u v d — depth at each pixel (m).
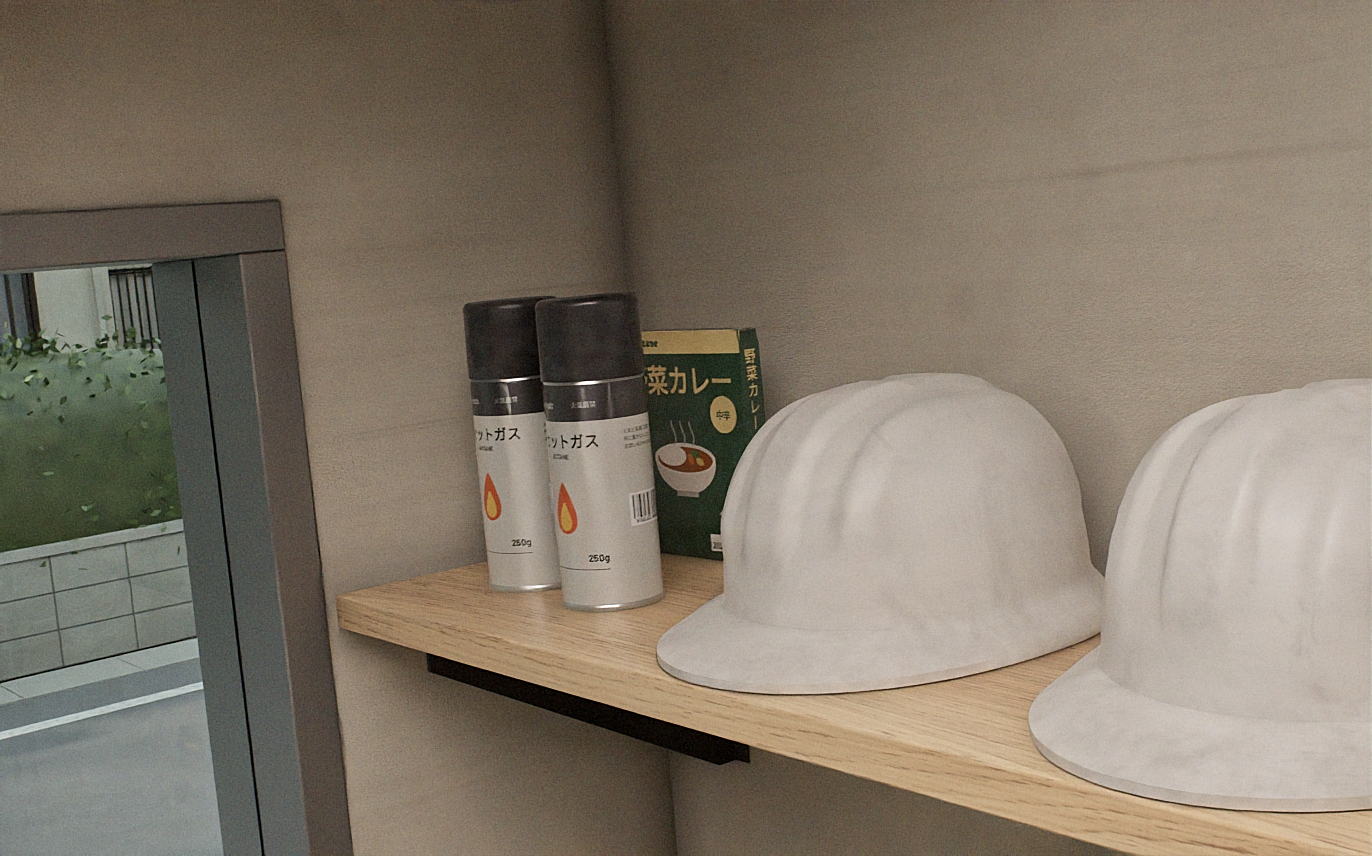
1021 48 0.970
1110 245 0.941
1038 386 0.996
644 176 1.270
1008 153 0.989
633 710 0.863
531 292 1.247
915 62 1.037
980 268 1.019
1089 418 0.969
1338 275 0.834
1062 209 0.963
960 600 0.815
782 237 1.156
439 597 1.089
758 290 1.184
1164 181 0.907
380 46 1.156
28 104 1.002
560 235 1.263
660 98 1.241
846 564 0.815
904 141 1.053
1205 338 0.900
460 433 1.211
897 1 1.041
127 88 1.041
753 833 1.278
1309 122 0.835
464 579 1.143
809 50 1.109
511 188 1.232
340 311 1.144
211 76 1.077
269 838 1.188
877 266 1.088
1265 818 0.583
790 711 0.764
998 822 1.072
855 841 1.186
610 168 1.292
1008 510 0.830
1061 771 0.650
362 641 1.164
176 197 1.064
